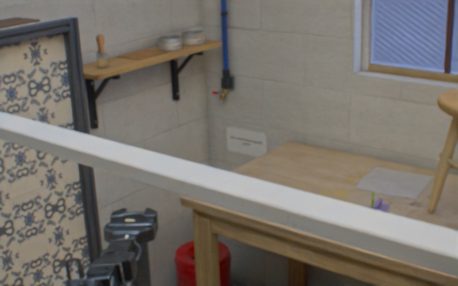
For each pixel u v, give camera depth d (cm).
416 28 261.5
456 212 224.2
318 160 276.1
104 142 66.6
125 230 130.1
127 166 60.9
